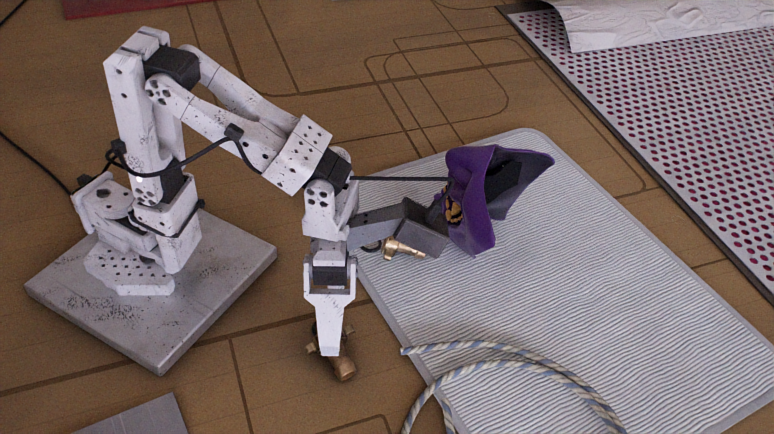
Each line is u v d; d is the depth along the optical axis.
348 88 0.934
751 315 0.695
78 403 0.572
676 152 0.875
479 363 0.617
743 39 1.106
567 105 0.942
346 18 1.070
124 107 0.488
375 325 0.652
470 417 0.586
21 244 0.692
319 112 0.889
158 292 0.635
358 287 0.684
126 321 0.614
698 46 1.082
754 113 0.953
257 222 0.738
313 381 0.604
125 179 0.771
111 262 0.642
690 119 0.931
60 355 0.604
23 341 0.611
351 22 1.063
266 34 1.018
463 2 1.138
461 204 0.668
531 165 0.735
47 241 0.697
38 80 0.894
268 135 0.492
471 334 0.648
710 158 0.871
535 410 0.595
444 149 0.853
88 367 0.597
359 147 0.843
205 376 0.599
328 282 0.560
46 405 0.569
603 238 0.754
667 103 0.955
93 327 0.608
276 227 0.735
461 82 0.964
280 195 0.771
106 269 0.636
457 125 0.891
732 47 1.084
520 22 1.092
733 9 1.133
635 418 0.597
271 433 0.566
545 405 0.599
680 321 0.678
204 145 0.824
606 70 1.007
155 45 0.482
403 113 0.901
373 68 0.973
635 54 1.046
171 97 0.470
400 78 0.961
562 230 0.759
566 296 0.691
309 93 0.918
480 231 0.636
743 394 0.622
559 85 0.977
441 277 0.696
